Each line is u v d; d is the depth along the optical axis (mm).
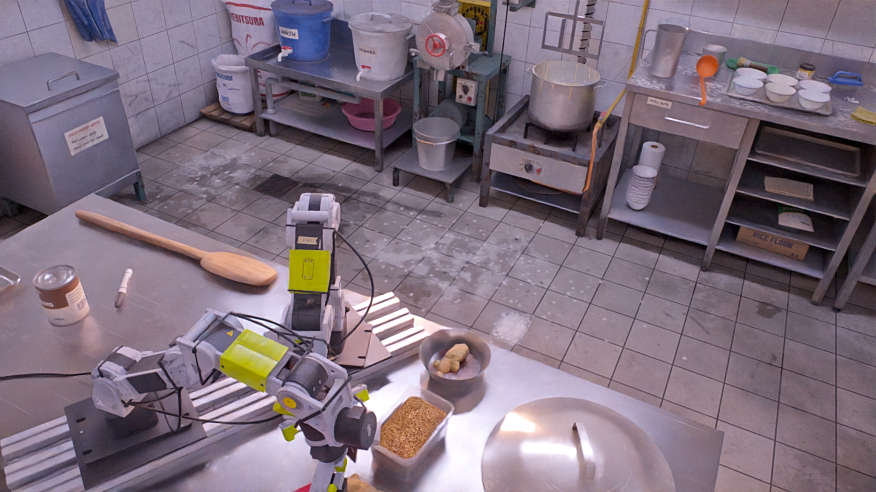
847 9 2854
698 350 2689
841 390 2548
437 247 3181
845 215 2742
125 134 3151
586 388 1400
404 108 4164
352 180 3659
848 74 2853
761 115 2640
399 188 3616
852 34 2893
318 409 934
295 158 3831
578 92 3103
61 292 1420
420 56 3514
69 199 2978
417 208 3458
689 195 3404
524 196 3374
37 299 1536
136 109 3736
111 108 3038
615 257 3191
